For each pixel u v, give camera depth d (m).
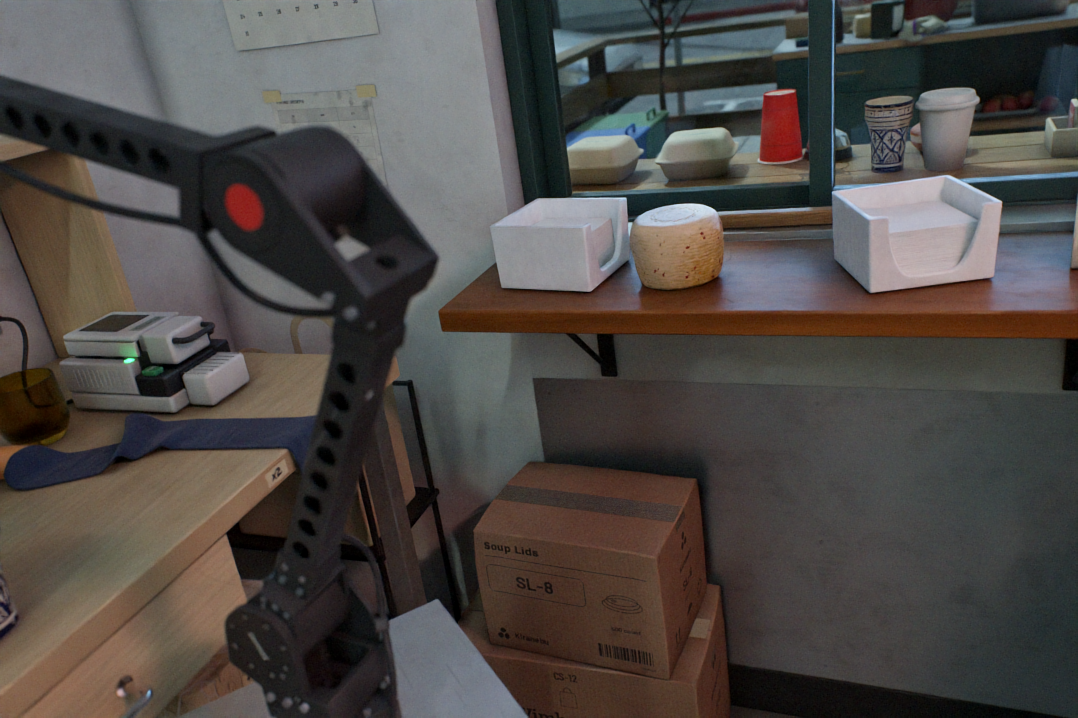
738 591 1.724
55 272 1.434
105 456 1.140
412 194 1.613
